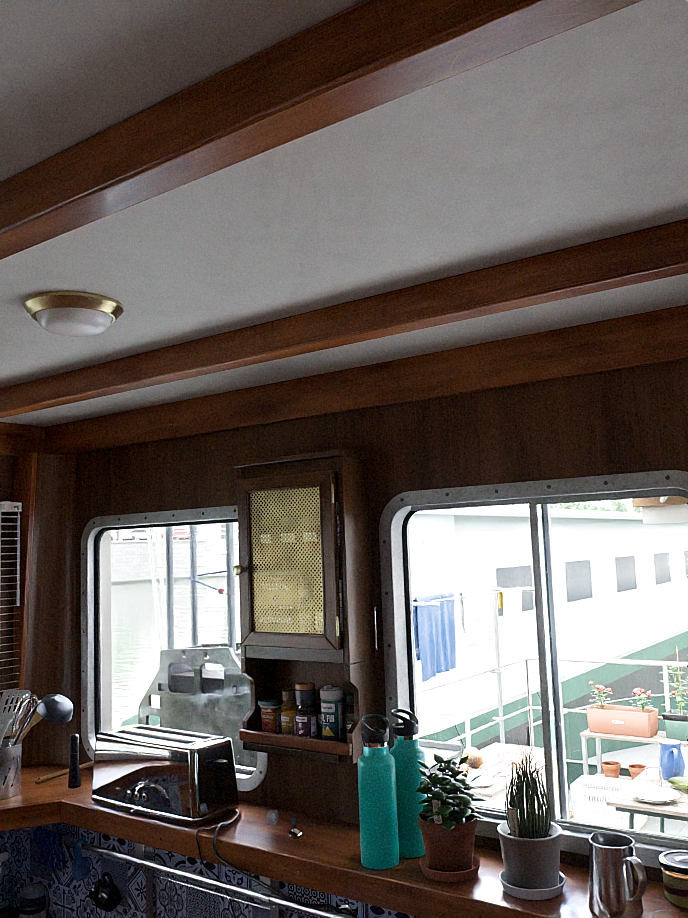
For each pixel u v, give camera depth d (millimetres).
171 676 2524
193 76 717
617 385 1557
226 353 1542
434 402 1786
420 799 1620
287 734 1858
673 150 885
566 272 1164
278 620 1851
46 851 2125
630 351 1527
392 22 603
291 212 1014
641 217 1068
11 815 2002
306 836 1749
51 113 767
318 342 1418
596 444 1572
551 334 1620
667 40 687
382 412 1863
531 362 1640
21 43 661
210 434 2175
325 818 1863
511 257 1202
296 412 1983
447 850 1491
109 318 1352
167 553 2581
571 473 1596
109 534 2529
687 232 1071
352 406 1888
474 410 1728
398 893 1477
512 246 1158
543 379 1623
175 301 1353
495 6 554
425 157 883
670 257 1081
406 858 1604
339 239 1109
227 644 2582
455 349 1743
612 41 687
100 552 2469
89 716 2380
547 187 968
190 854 1780
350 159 881
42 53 675
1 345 1588
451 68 613
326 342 1415
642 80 747
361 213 1025
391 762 1585
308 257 1173
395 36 601
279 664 1976
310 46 649
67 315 1299
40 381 1881
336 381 1920
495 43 584
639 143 867
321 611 1784
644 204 1027
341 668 1871
